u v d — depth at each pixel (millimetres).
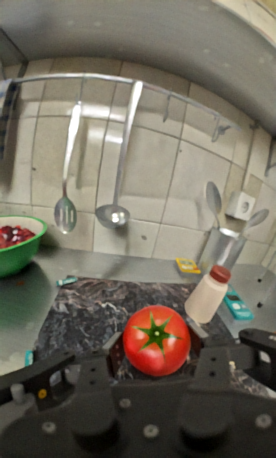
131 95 189
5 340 100
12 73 136
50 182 288
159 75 210
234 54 93
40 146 249
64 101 214
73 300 200
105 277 279
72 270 275
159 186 330
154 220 366
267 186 364
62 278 243
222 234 304
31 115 211
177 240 401
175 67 182
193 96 238
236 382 94
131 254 400
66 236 351
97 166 292
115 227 263
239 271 418
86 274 274
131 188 324
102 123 252
